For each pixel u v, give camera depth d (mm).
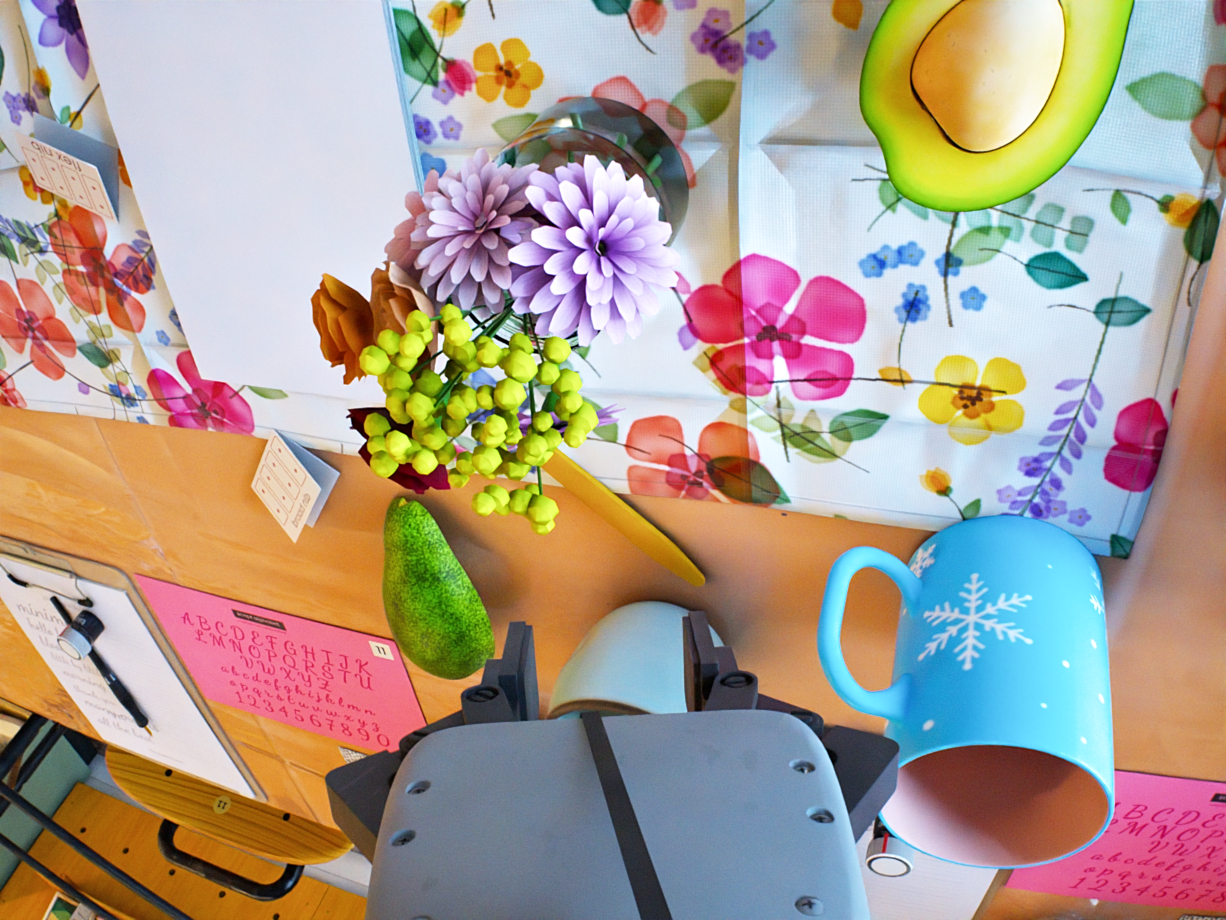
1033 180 269
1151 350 325
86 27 380
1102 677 341
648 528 467
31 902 2844
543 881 156
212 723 818
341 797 215
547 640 563
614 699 437
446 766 200
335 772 226
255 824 991
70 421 594
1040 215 311
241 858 2988
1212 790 462
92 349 534
